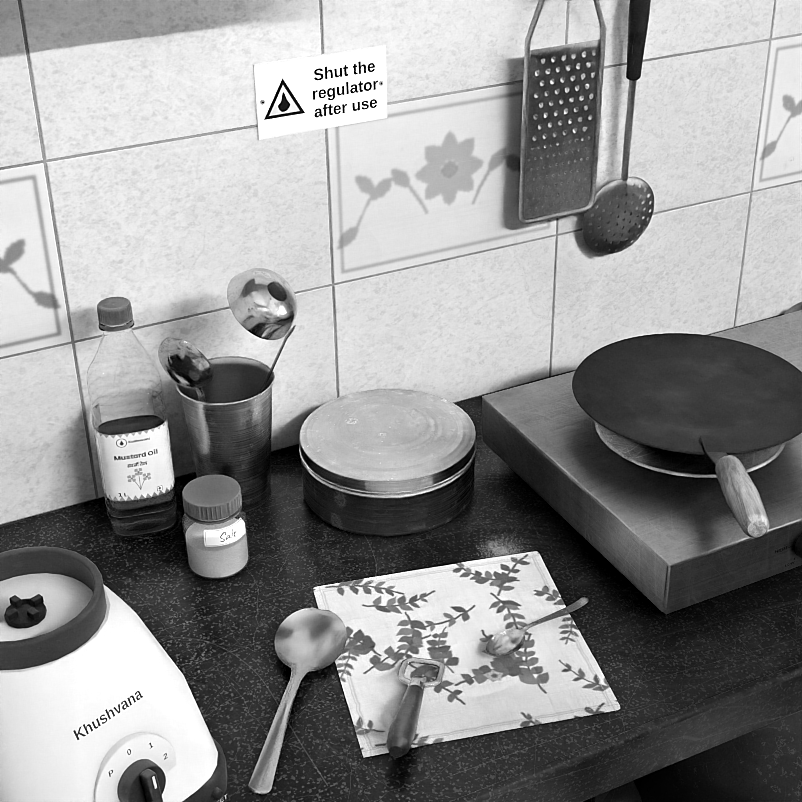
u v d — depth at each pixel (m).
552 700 1.210
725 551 1.278
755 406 1.414
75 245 1.354
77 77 1.278
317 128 1.415
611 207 1.612
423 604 1.331
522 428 1.465
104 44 1.276
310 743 1.169
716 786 1.669
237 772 1.141
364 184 1.475
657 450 1.422
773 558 1.318
